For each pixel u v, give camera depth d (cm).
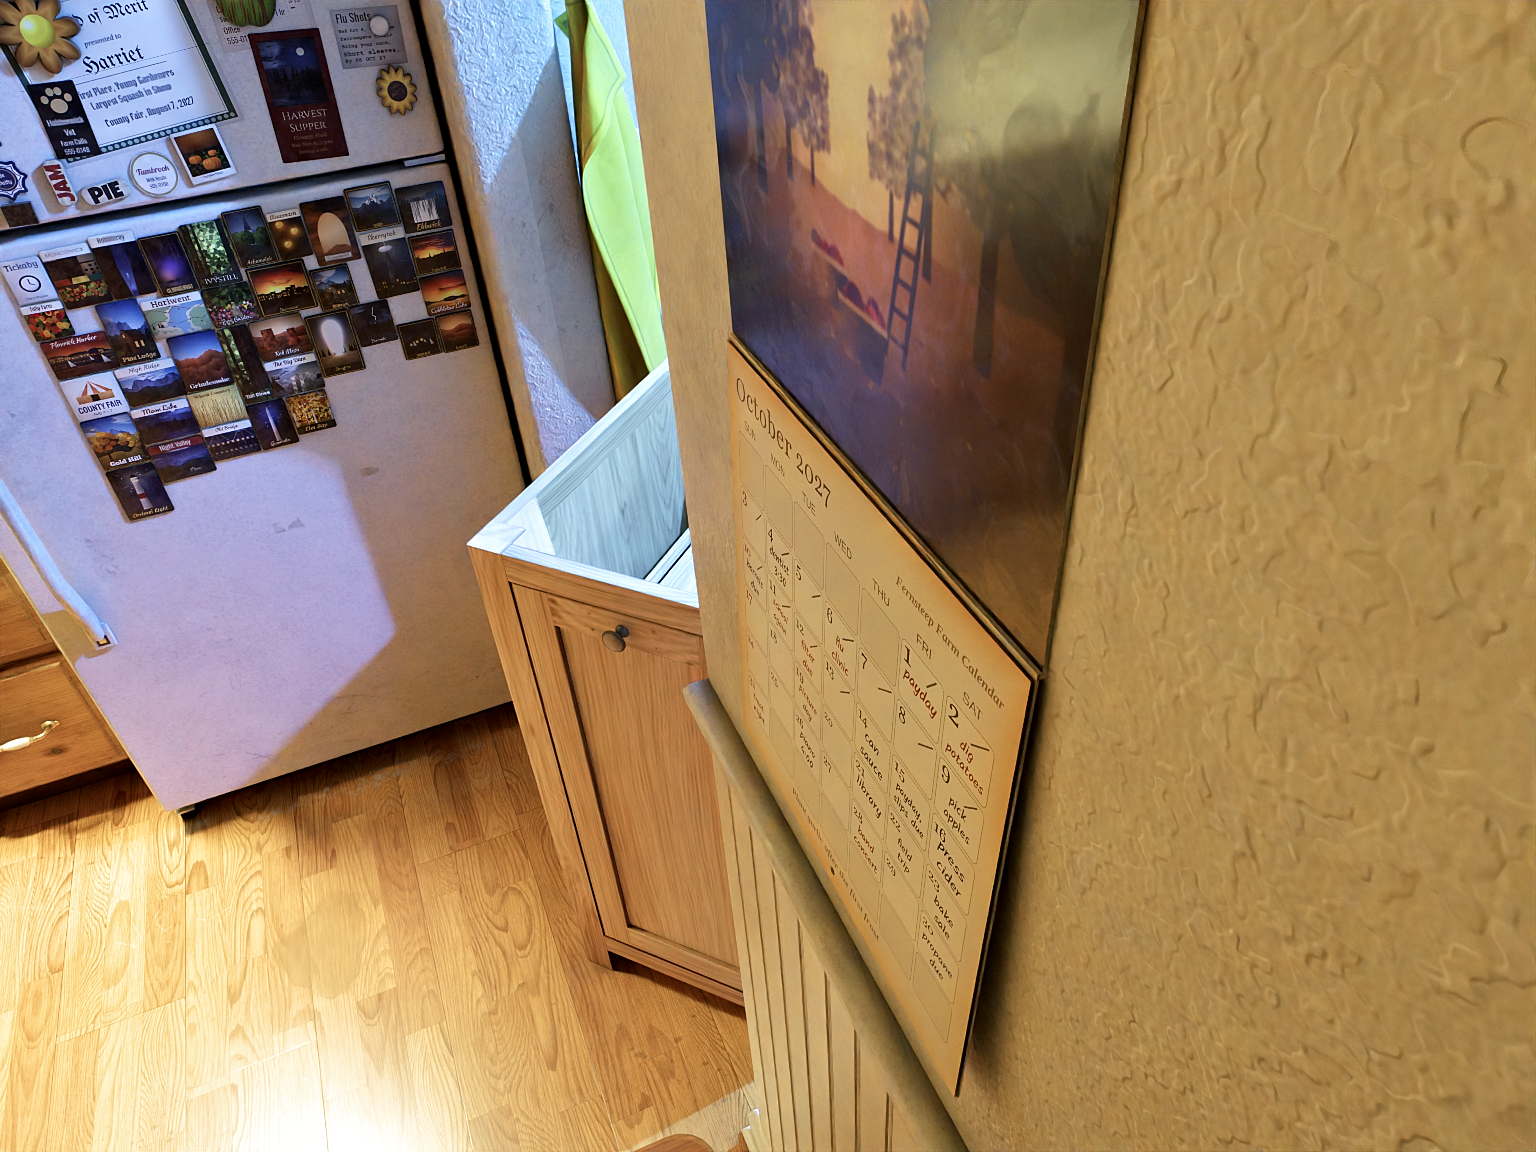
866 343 43.4
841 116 39.6
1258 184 23.1
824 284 45.6
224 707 192.3
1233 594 27.6
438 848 199.4
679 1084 163.1
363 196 153.0
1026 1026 49.3
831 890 75.7
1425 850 24.2
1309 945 28.9
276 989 179.0
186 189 144.2
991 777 42.8
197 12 133.7
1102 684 34.7
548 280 159.0
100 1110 164.8
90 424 156.0
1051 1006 46.0
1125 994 39.5
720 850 142.8
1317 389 23.2
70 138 135.9
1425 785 23.6
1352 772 25.6
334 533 181.4
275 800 210.3
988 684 41.0
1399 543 22.4
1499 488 20.0
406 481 181.1
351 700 202.3
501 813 204.9
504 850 198.2
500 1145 157.6
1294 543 25.2
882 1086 76.0
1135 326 28.2
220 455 166.0
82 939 188.4
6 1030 175.9
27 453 155.2
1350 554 23.7
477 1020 172.8
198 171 143.2
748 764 86.9
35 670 187.8
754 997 120.5
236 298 154.1
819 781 64.3
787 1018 104.2
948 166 33.9
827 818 64.7
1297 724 26.8
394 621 196.0
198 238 147.8
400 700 206.8
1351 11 20.0
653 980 176.6
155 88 136.4
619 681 129.5
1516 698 20.9
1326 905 27.8
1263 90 22.3
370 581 189.3
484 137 144.3
